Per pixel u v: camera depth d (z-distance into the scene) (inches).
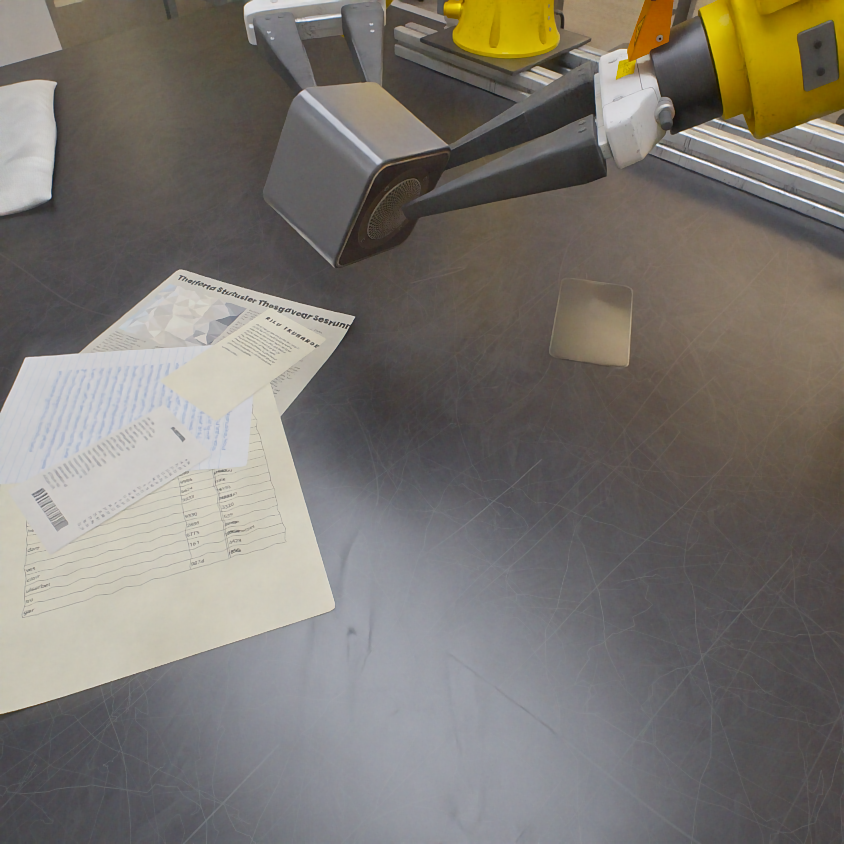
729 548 19.13
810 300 26.58
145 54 43.89
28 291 27.18
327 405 22.91
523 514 19.92
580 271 27.92
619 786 15.07
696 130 33.15
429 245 29.23
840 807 14.78
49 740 15.77
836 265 28.13
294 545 19.23
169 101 39.09
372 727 15.93
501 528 19.60
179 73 41.80
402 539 19.37
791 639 17.33
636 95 15.02
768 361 24.26
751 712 16.13
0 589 18.25
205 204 31.55
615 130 14.81
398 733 15.84
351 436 21.98
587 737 15.77
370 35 22.19
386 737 15.78
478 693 16.45
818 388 23.35
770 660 16.97
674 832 14.47
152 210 31.22
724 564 18.79
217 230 30.08
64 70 42.19
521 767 15.34
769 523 19.68
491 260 28.47
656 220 30.47
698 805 14.81
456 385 23.52
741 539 19.32
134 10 121.21
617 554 19.01
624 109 14.82
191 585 18.40
